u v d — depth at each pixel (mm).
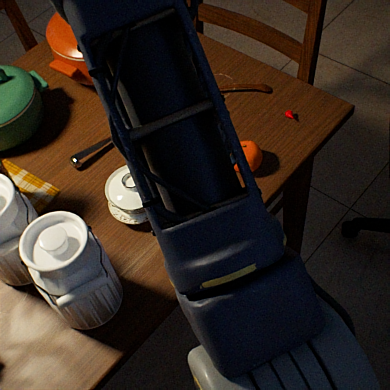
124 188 1013
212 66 1287
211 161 377
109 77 421
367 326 1666
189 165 374
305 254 1828
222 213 364
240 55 1299
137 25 367
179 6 360
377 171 1988
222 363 371
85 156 1139
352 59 2331
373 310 1693
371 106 2169
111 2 359
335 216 1899
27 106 1141
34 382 901
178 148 374
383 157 2021
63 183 1134
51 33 1233
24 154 1192
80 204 1098
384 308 1693
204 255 367
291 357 384
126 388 1638
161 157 379
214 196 376
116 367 910
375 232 1847
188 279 369
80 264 814
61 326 952
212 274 362
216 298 363
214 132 386
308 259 1816
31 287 1003
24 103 1136
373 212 1892
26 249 815
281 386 374
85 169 1149
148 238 1036
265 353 375
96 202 1097
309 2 1245
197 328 377
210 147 379
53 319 961
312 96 1198
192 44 361
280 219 1916
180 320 1743
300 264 375
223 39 2494
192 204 377
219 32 2525
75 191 1119
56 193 1118
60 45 1206
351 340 385
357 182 1970
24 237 817
